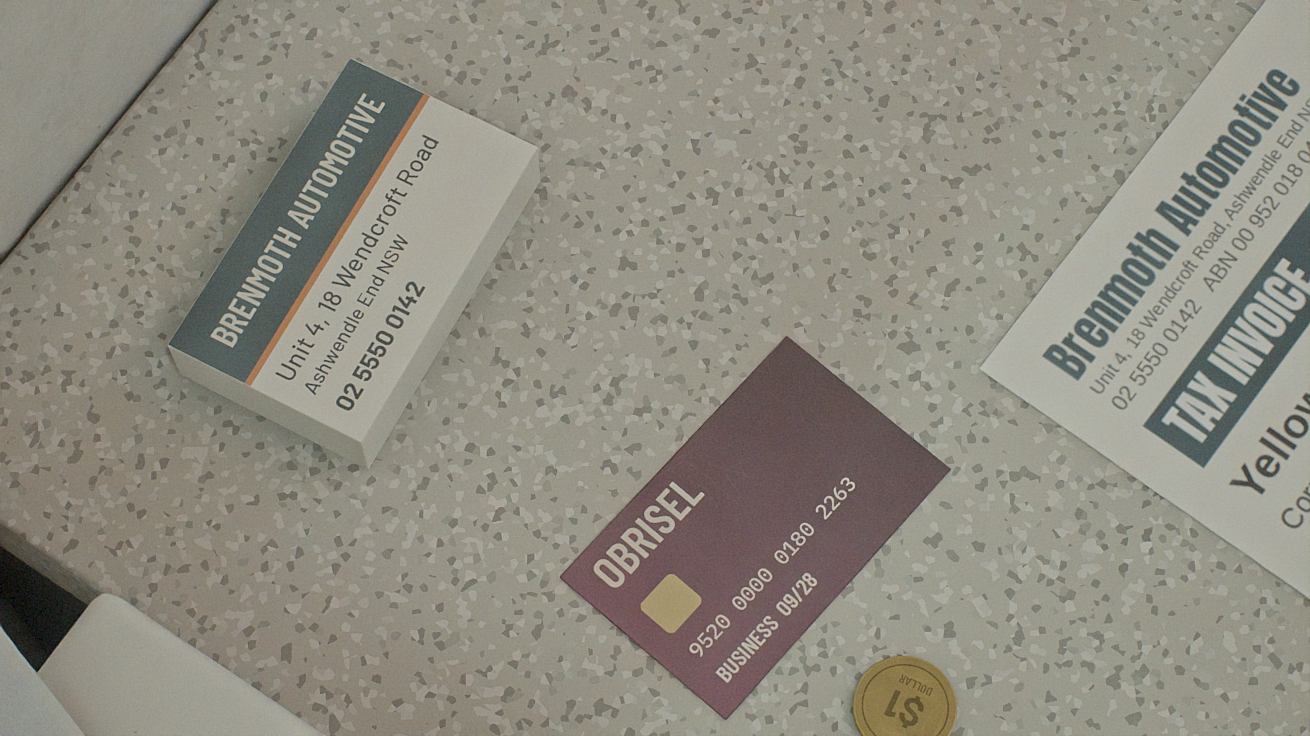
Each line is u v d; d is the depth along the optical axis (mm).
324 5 729
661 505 676
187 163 712
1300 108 718
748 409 686
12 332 694
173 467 681
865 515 676
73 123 700
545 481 680
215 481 680
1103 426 685
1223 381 689
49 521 676
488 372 690
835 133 716
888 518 675
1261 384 689
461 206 686
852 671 662
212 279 678
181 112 718
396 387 669
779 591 668
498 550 673
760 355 692
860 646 664
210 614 667
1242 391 688
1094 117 718
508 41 725
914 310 697
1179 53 725
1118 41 726
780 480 679
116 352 692
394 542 674
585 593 668
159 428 685
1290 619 667
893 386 689
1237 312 696
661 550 672
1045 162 713
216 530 675
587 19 728
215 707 524
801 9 729
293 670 662
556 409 687
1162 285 699
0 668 422
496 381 690
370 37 726
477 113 718
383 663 662
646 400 688
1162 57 724
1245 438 683
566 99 719
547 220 706
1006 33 727
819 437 683
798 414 685
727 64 723
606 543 673
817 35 726
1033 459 682
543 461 682
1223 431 684
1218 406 687
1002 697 660
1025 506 678
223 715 524
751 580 669
